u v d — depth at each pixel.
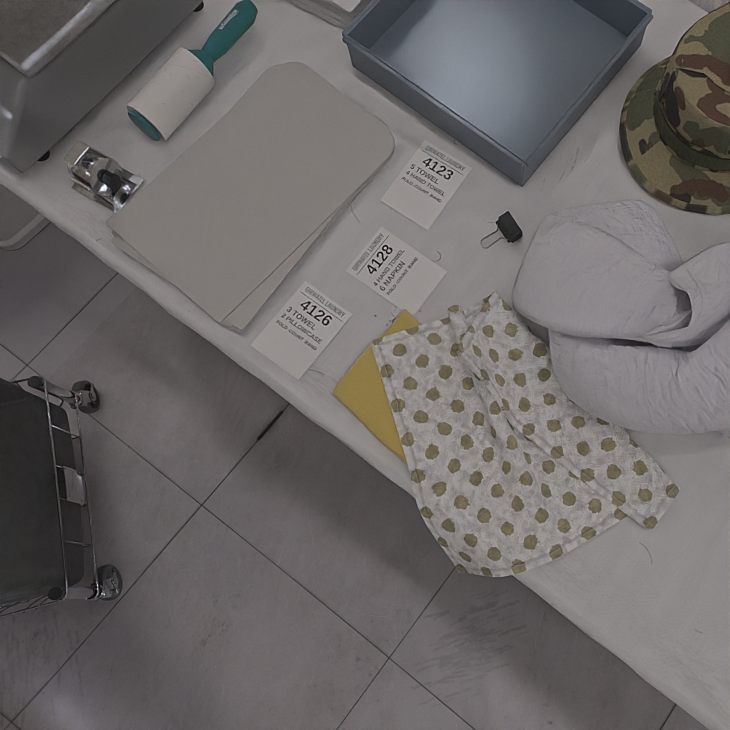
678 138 0.766
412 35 0.870
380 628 1.511
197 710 1.470
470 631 1.510
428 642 1.504
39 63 0.742
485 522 0.719
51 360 1.661
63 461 1.429
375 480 1.592
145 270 0.795
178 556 1.548
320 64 0.864
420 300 0.785
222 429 1.621
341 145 0.819
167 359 1.663
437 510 0.726
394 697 1.477
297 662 1.494
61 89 0.784
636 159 0.813
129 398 1.638
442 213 0.815
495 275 0.795
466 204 0.818
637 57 0.869
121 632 1.508
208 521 1.568
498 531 0.716
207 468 1.598
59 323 1.684
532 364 0.758
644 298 0.667
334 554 1.550
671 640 0.697
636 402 0.660
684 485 0.736
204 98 0.852
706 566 0.715
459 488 0.728
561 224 0.720
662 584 0.710
